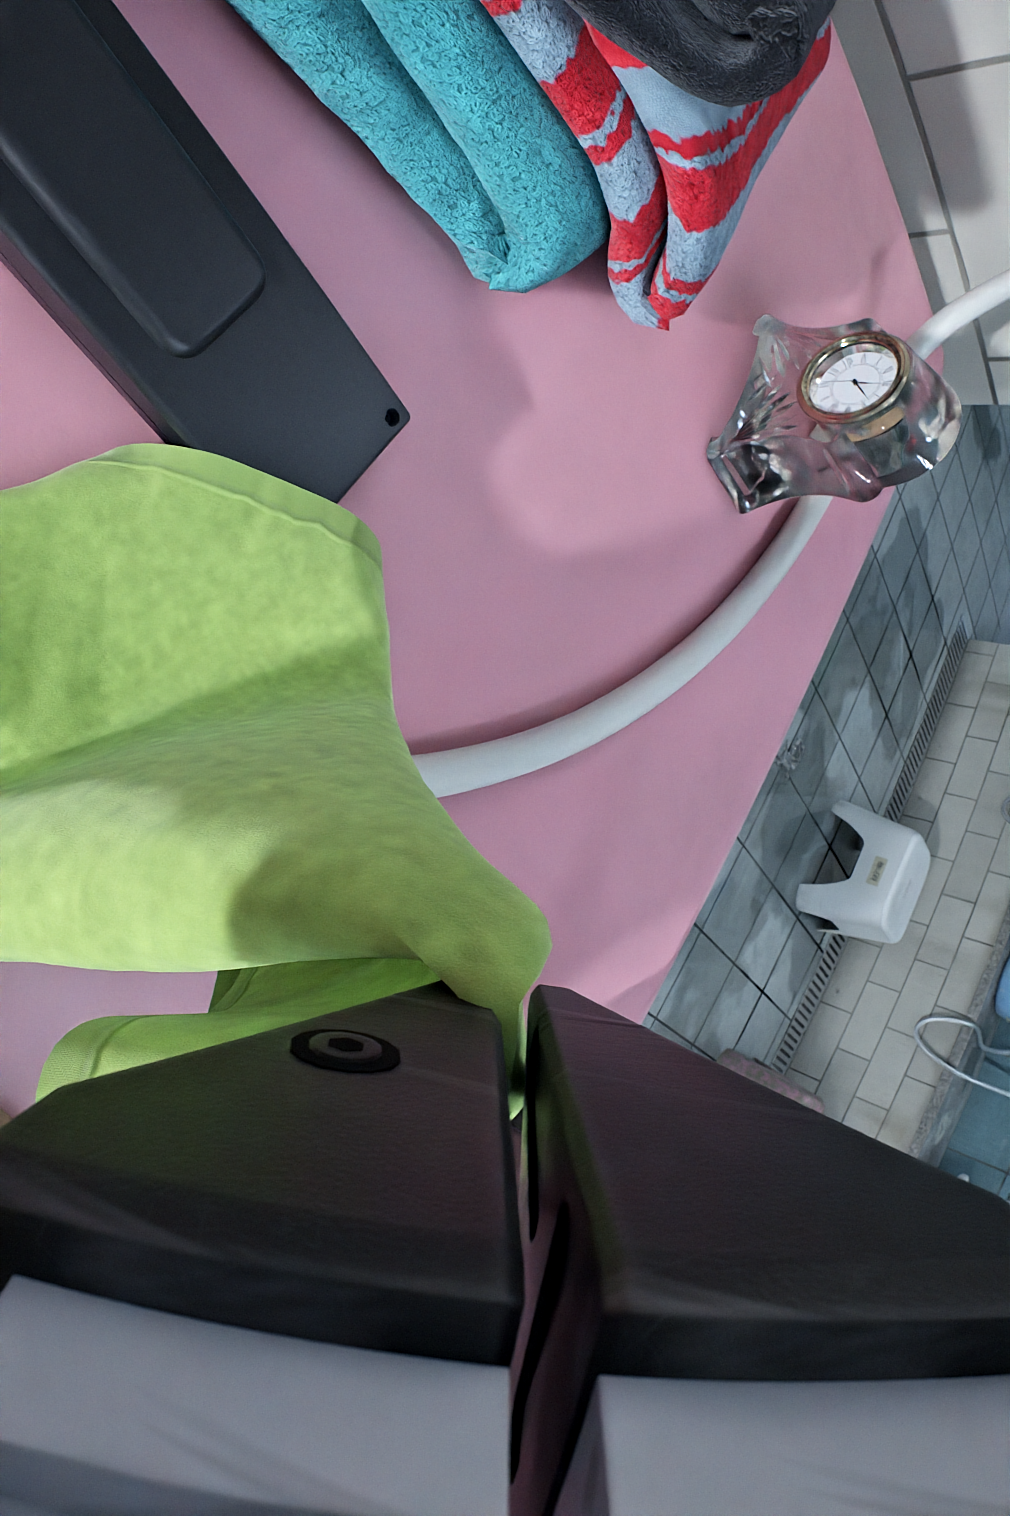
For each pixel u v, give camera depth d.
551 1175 0.057
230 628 0.195
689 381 0.315
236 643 0.196
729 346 0.329
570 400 0.275
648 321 0.258
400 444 0.234
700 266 0.240
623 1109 0.058
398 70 0.187
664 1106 0.059
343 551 0.209
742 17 0.166
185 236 0.162
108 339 0.159
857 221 0.386
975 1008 2.083
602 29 0.170
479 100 0.186
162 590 0.182
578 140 0.207
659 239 0.242
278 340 0.185
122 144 0.147
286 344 0.187
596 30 0.183
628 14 0.165
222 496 0.183
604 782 0.324
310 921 0.093
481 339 0.245
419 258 0.224
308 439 0.197
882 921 1.961
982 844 2.311
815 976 2.266
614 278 0.247
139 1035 0.103
